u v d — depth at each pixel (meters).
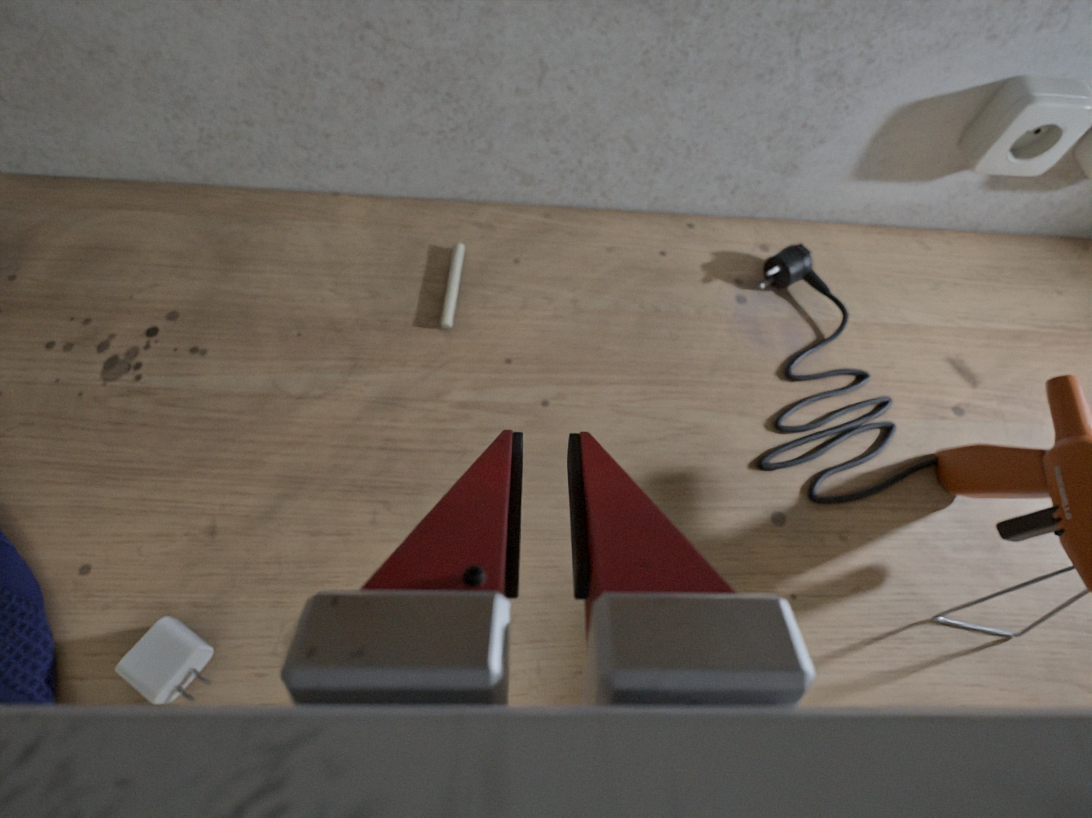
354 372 0.532
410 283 0.583
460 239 0.615
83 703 0.397
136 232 0.589
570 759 0.050
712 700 0.066
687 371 0.558
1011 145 0.556
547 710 0.054
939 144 0.581
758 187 0.629
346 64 0.514
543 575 0.459
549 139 0.579
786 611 0.071
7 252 0.566
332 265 0.587
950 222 0.671
